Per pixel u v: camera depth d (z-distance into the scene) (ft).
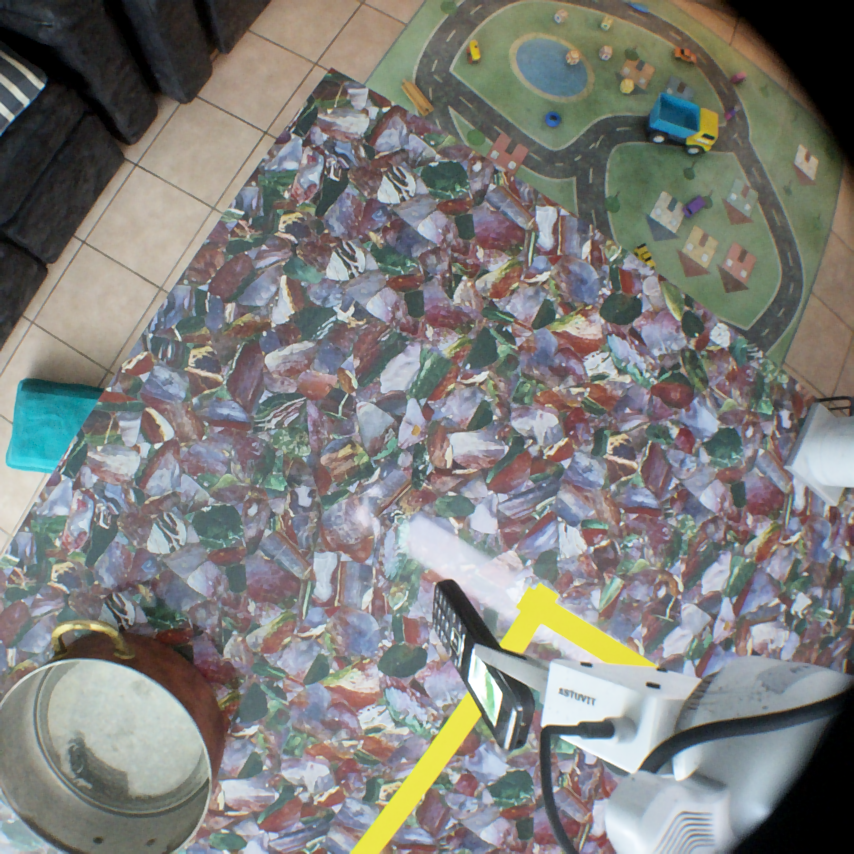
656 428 2.190
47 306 5.100
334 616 2.155
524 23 5.223
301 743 2.134
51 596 2.153
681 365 2.201
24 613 2.149
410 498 2.175
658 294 2.213
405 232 2.218
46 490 2.170
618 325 2.207
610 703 0.680
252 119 5.183
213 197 5.149
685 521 2.176
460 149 2.233
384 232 2.217
